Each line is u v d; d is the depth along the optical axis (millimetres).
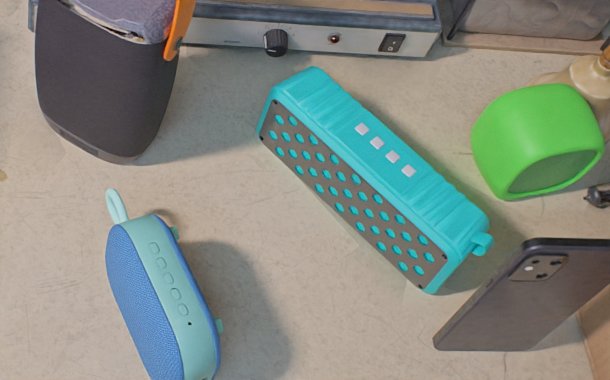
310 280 747
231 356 705
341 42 843
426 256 725
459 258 703
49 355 682
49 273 713
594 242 604
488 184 811
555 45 907
